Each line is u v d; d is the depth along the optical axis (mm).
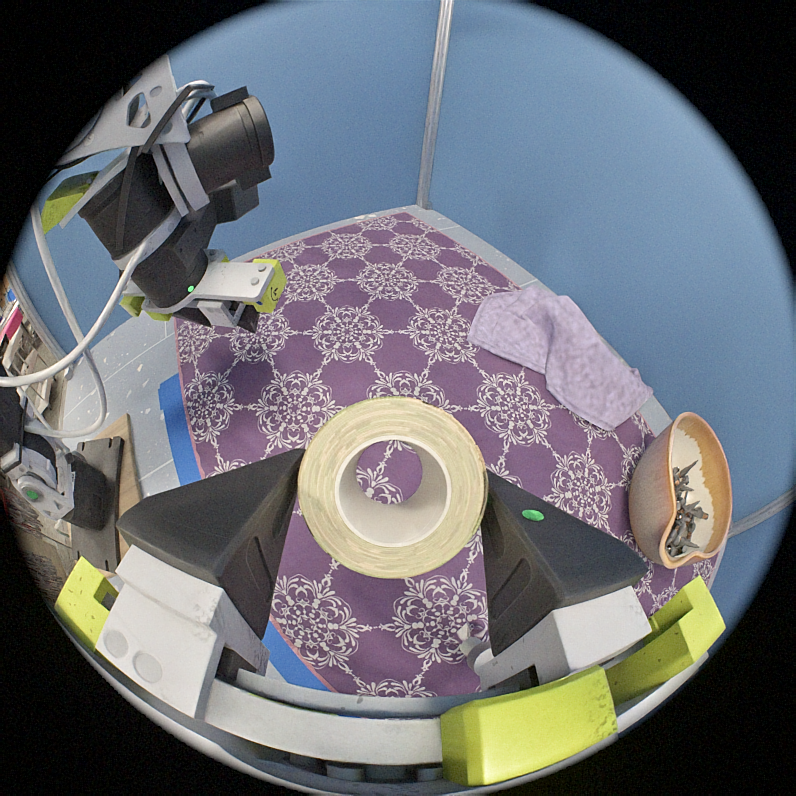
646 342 347
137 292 160
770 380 132
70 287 230
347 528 72
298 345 362
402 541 73
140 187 76
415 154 502
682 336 280
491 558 67
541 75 201
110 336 359
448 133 436
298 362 348
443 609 215
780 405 113
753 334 151
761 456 157
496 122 341
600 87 147
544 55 159
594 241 348
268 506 57
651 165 184
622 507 268
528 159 351
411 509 103
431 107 395
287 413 311
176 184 92
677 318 278
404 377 347
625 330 376
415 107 393
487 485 76
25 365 792
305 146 373
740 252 125
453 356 369
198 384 320
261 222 451
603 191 282
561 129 262
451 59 277
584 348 314
